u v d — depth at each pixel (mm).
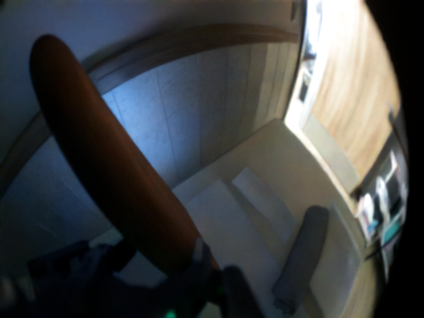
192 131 400
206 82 323
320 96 909
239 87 388
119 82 216
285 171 368
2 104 83
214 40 251
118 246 104
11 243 195
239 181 370
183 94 313
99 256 70
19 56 76
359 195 696
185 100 326
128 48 185
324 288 170
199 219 336
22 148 144
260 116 552
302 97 1541
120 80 215
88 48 161
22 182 180
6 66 60
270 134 449
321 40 624
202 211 345
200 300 73
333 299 136
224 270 72
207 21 229
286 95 589
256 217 319
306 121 1206
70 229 351
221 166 408
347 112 635
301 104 1605
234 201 347
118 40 181
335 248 207
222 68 318
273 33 285
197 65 285
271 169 379
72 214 326
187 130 388
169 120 337
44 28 88
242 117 486
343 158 812
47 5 67
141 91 259
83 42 149
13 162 137
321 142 1076
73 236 375
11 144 131
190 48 242
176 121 350
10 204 165
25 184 188
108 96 228
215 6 211
